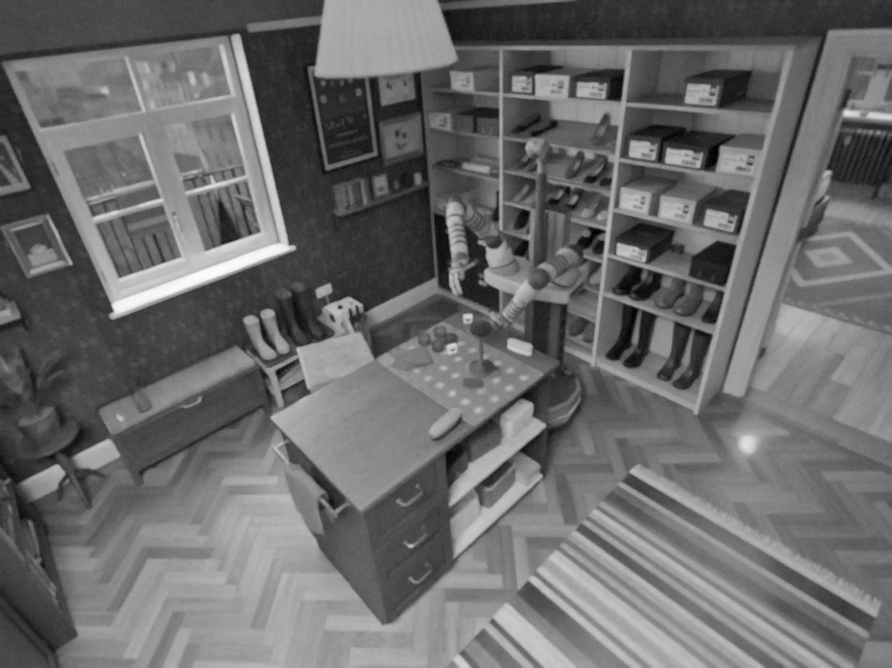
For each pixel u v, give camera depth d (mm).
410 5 1471
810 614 2262
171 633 2424
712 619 2277
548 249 2981
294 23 3236
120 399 3221
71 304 2967
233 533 2866
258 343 3670
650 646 2206
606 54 3191
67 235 2836
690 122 2985
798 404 3352
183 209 3347
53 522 3032
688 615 2300
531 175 3597
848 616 2242
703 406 3384
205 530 2898
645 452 3116
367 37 1473
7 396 2769
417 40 1494
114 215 3098
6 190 2588
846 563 2445
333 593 2525
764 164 2507
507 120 3609
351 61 1502
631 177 3227
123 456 3079
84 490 3224
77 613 2545
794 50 2236
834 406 3311
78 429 2968
